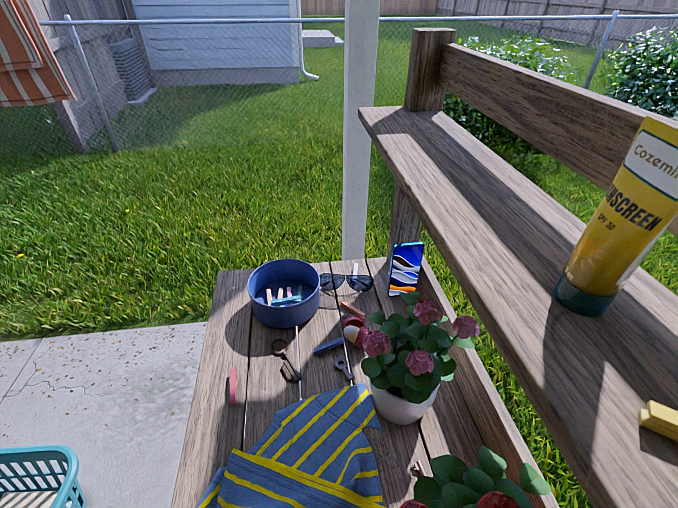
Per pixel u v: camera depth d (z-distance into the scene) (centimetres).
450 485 39.9
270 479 56.2
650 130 22.5
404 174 47.9
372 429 63.0
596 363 24.2
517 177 47.2
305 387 69.5
